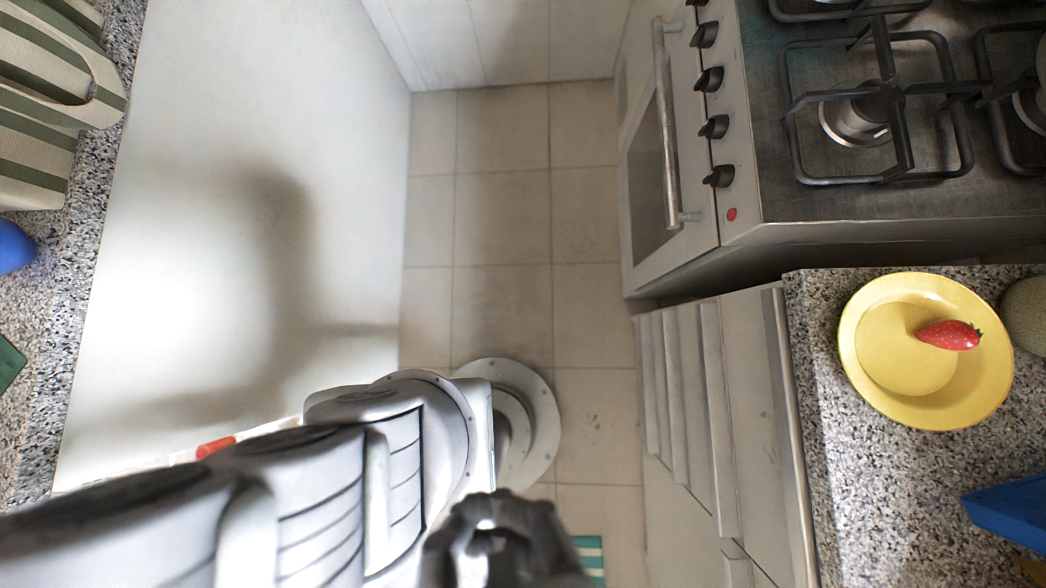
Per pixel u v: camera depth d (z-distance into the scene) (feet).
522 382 3.830
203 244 1.814
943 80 1.261
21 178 1.162
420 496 0.984
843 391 1.072
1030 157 1.221
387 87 4.000
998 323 1.003
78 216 1.275
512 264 4.220
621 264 3.838
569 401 3.899
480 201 4.389
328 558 0.619
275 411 2.275
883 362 1.060
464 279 4.245
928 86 1.158
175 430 1.663
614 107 4.420
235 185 2.008
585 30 3.795
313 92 2.705
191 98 1.764
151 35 1.588
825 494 1.055
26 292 1.222
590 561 3.610
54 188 1.239
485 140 4.518
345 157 3.128
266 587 0.517
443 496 0.974
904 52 1.325
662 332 2.440
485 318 4.143
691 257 1.872
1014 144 1.233
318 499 0.616
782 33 1.385
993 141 1.242
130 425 1.484
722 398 1.754
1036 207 1.193
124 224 1.474
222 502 0.498
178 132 1.699
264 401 2.188
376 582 0.771
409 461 0.895
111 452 1.418
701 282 2.664
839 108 1.314
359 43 3.401
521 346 4.049
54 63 1.243
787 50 1.322
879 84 1.230
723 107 1.546
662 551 2.800
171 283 1.656
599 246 4.150
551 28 3.768
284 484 0.580
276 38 2.337
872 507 1.016
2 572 0.342
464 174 4.469
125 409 1.467
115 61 1.393
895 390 1.044
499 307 4.148
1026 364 1.037
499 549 0.369
